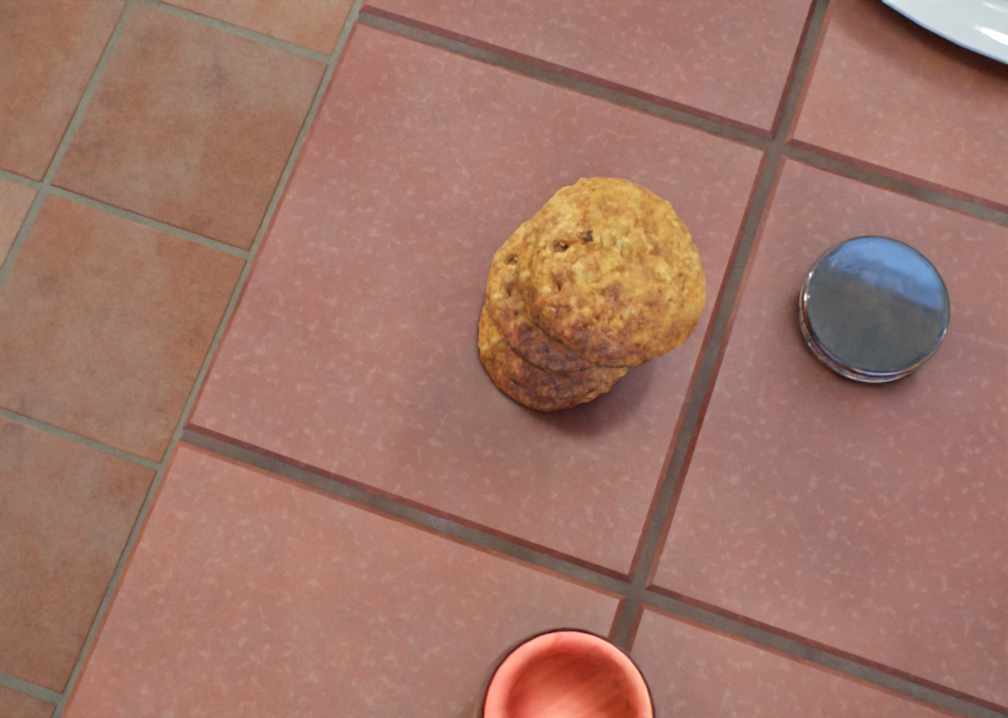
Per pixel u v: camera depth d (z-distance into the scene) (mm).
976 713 625
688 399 666
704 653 630
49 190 1734
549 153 699
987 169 696
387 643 632
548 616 635
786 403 663
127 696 625
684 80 711
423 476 653
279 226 689
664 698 624
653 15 721
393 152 700
